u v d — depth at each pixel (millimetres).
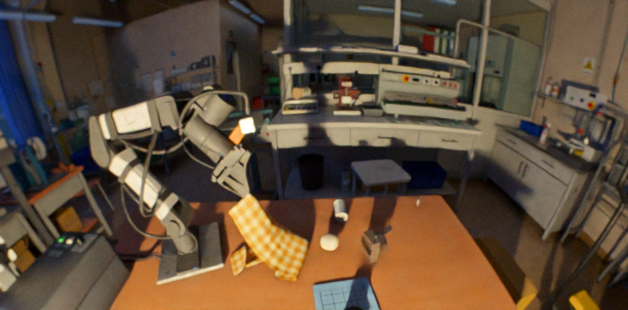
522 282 692
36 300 191
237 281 507
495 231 1894
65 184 1084
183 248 525
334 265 572
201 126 376
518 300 631
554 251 1604
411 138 1719
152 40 3332
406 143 1738
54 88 2034
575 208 1580
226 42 4155
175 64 3762
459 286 505
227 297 463
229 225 686
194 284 479
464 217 2086
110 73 3431
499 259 806
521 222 2004
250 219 492
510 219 2052
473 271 543
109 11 3054
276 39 6769
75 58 2574
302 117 1728
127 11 3631
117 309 365
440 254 603
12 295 174
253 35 5761
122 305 379
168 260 518
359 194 2019
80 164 1935
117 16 3362
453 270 551
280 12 6236
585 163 1296
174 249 556
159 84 3676
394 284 521
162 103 323
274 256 535
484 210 2192
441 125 1677
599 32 1140
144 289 434
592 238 1572
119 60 3340
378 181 1378
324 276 541
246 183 464
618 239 1264
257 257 571
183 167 2977
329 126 1588
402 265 573
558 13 1517
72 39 2350
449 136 1729
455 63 1687
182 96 352
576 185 1416
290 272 527
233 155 403
